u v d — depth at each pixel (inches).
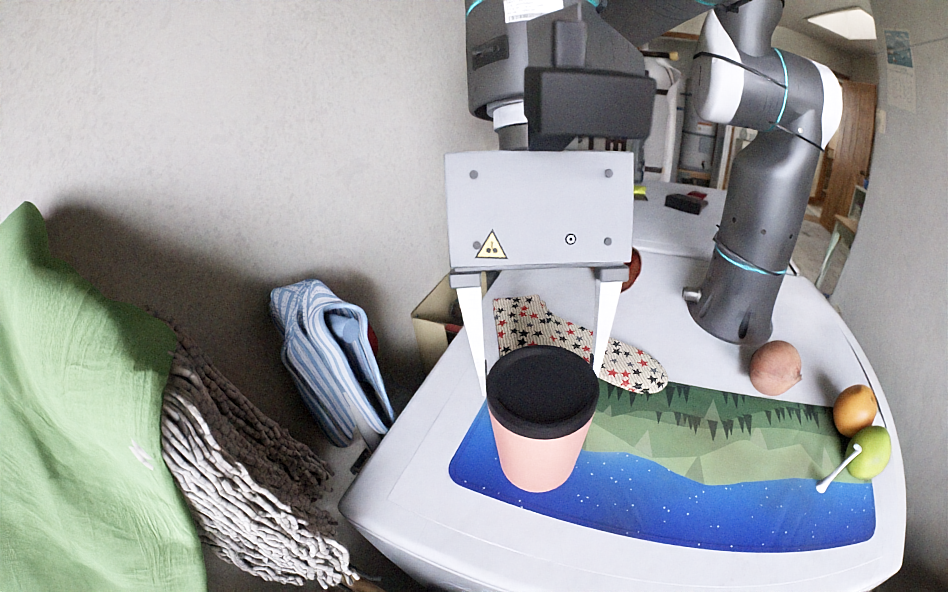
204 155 9.37
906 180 27.67
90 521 2.26
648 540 9.64
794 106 11.04
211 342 10.83
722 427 13.18
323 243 16.11
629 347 17.99
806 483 9.60
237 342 12.03
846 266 50.17
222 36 8.28
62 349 2.81
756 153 14.02
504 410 9.40
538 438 8.99
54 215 4.00
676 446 12.82
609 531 10.20
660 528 9.94
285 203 13.48
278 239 13.47
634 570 8.83
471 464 13.09
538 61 6.43
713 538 9.08
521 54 6.82
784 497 9.49
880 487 7.35
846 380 13.56
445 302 29.77
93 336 3.55
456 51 24.19
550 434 8.85
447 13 21.69
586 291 23.58
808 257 102.73
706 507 10.22
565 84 3.85
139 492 4.03
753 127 13.40
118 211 6.59
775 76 10.69
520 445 9.52
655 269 25.66
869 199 40.99
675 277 24.50
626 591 8.26
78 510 2.04
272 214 12.93
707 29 11.79
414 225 23.70
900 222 31.01
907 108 21.94
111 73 4.60
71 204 4.66
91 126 4.65
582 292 23.51
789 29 93.08
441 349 25.67
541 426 8.85
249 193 11.64
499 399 9.89
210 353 10.80
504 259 9.36
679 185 47.22
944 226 17.77
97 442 3.29
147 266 8.00
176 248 9.03
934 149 17.00
